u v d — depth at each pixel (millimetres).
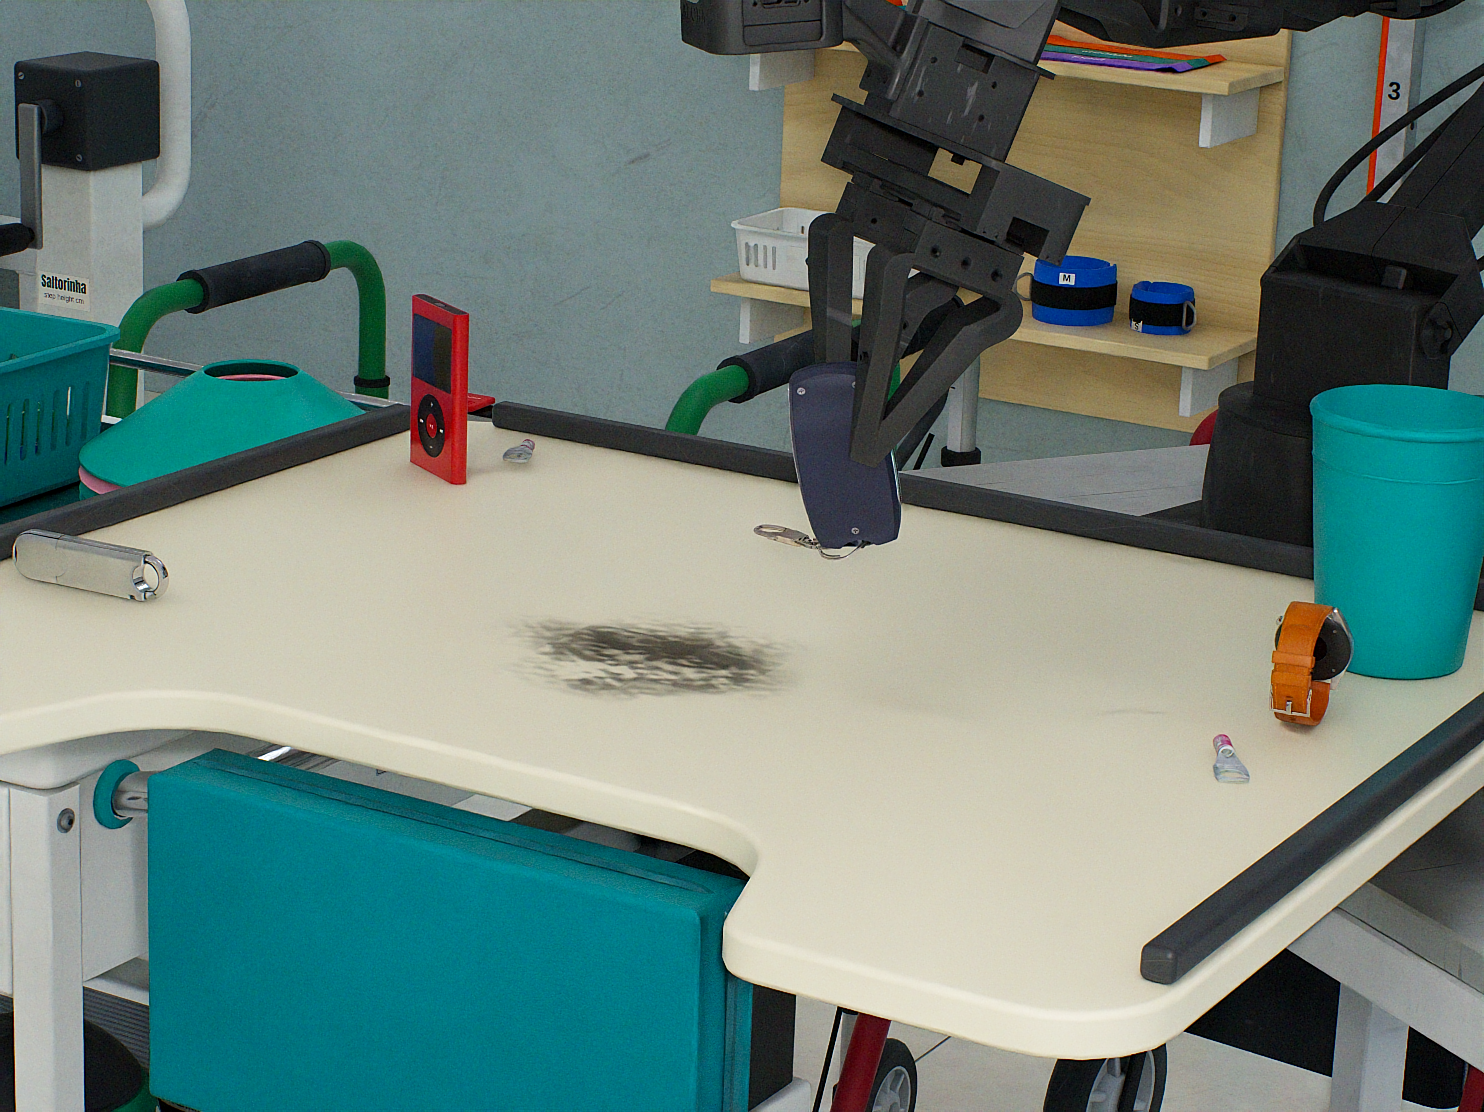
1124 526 1535
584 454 1656
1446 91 1809
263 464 1590
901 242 1185
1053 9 1191
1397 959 1290
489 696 1304
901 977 1063
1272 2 1442
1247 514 1659
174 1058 1308
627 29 5035
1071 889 1137
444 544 1498
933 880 1140
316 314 5437
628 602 1427
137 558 1394
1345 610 1364
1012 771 1245
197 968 1291
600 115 5090
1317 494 1368
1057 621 1424
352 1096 1264
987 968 1070
